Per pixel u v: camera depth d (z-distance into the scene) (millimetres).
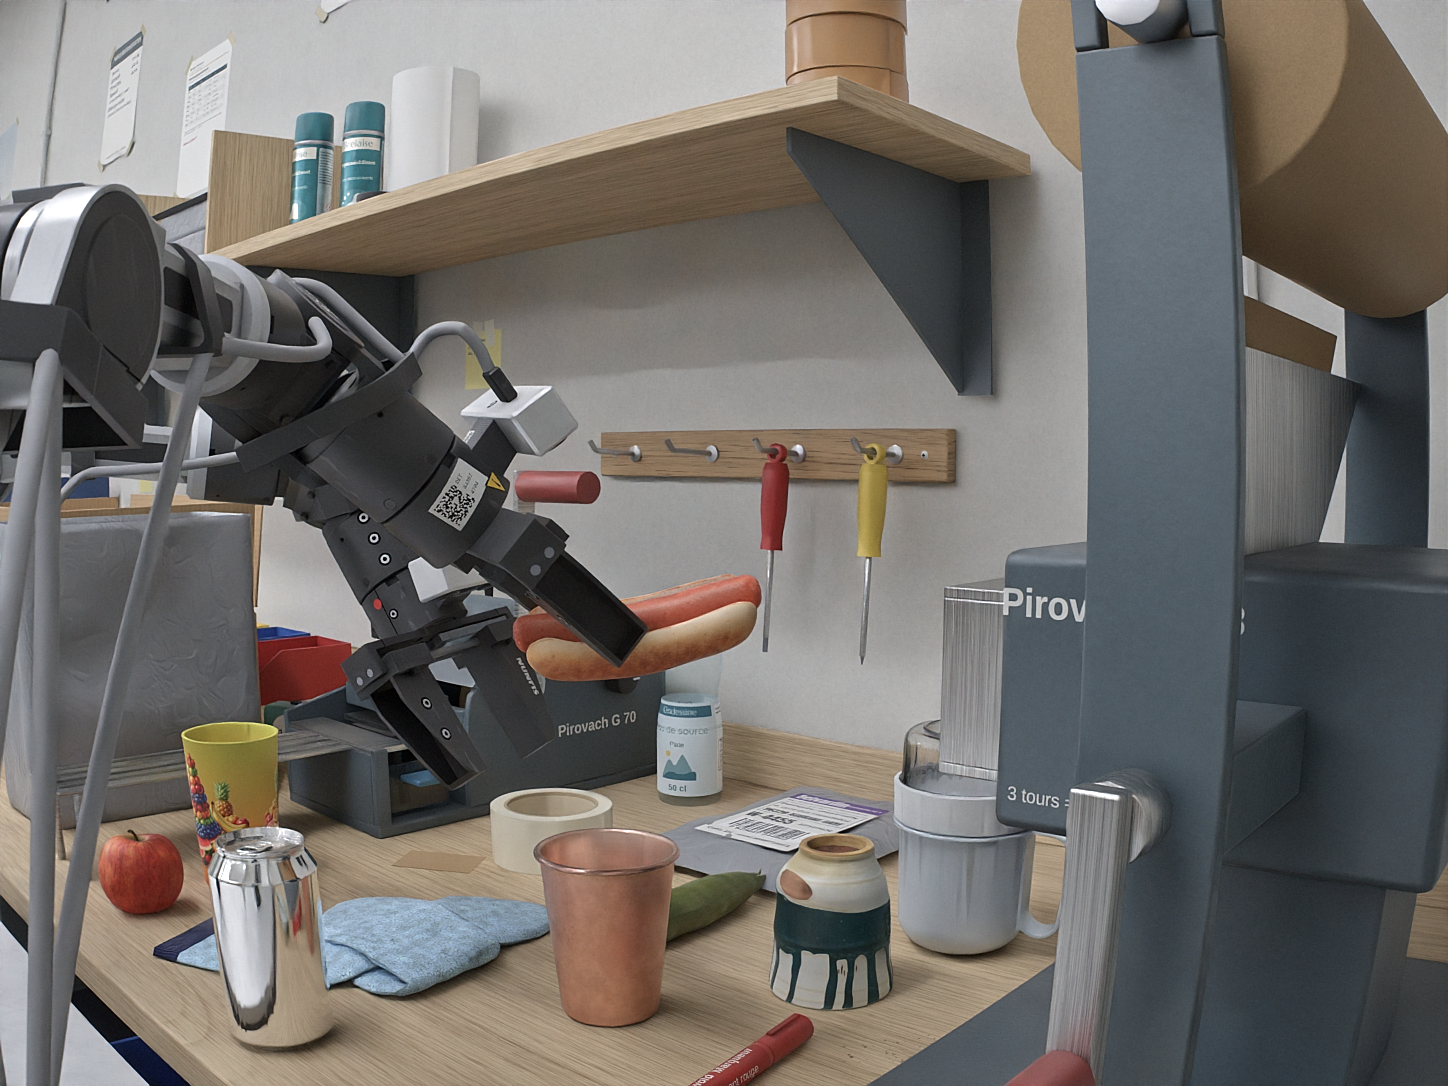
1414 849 462
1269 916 547
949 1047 677
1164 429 420
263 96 2010
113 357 307
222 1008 712
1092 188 430
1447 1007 649
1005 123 1083
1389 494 731
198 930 821
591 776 1279
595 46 1436
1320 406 654
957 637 651
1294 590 498
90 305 292
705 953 846
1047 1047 410
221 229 1552
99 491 2470
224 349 421
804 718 1289
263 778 936
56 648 252
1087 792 398
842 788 1229
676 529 1394
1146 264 418
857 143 972
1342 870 485
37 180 2950
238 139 1554
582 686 1263
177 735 1137
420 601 751
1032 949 836
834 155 964
